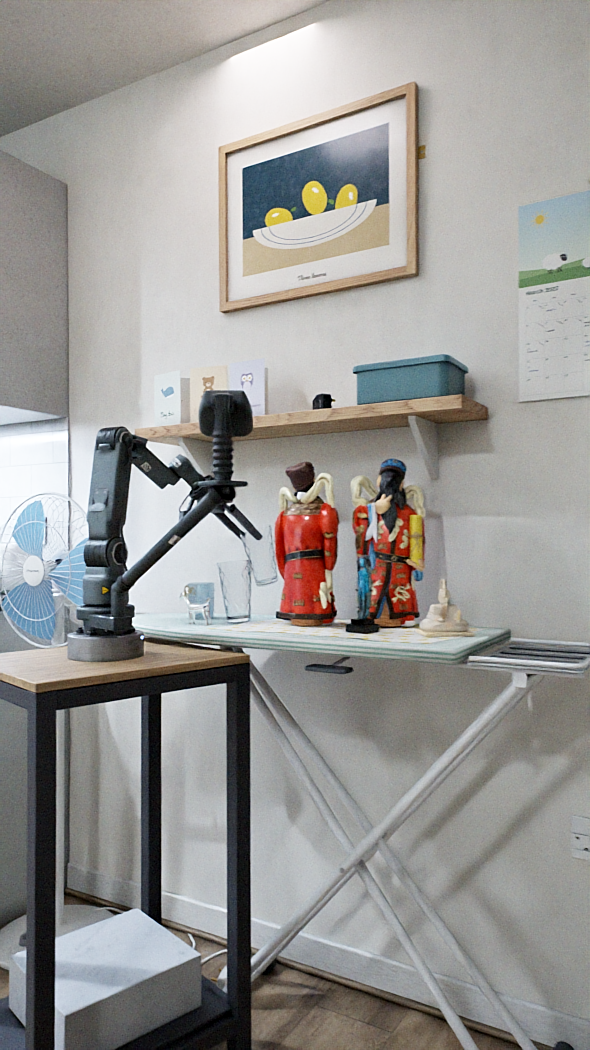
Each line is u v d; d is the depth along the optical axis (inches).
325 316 74.41
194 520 49.27
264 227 77.55
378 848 63.53
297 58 76.24
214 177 81.43
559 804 62.87
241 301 78.39
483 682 66.15
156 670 54.08
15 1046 54.86
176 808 83.50
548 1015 62.70
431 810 68.51
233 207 79.54
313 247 74.60
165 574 84.56
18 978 57.90
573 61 62.78
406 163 69.17
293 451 76.17
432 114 68.94
